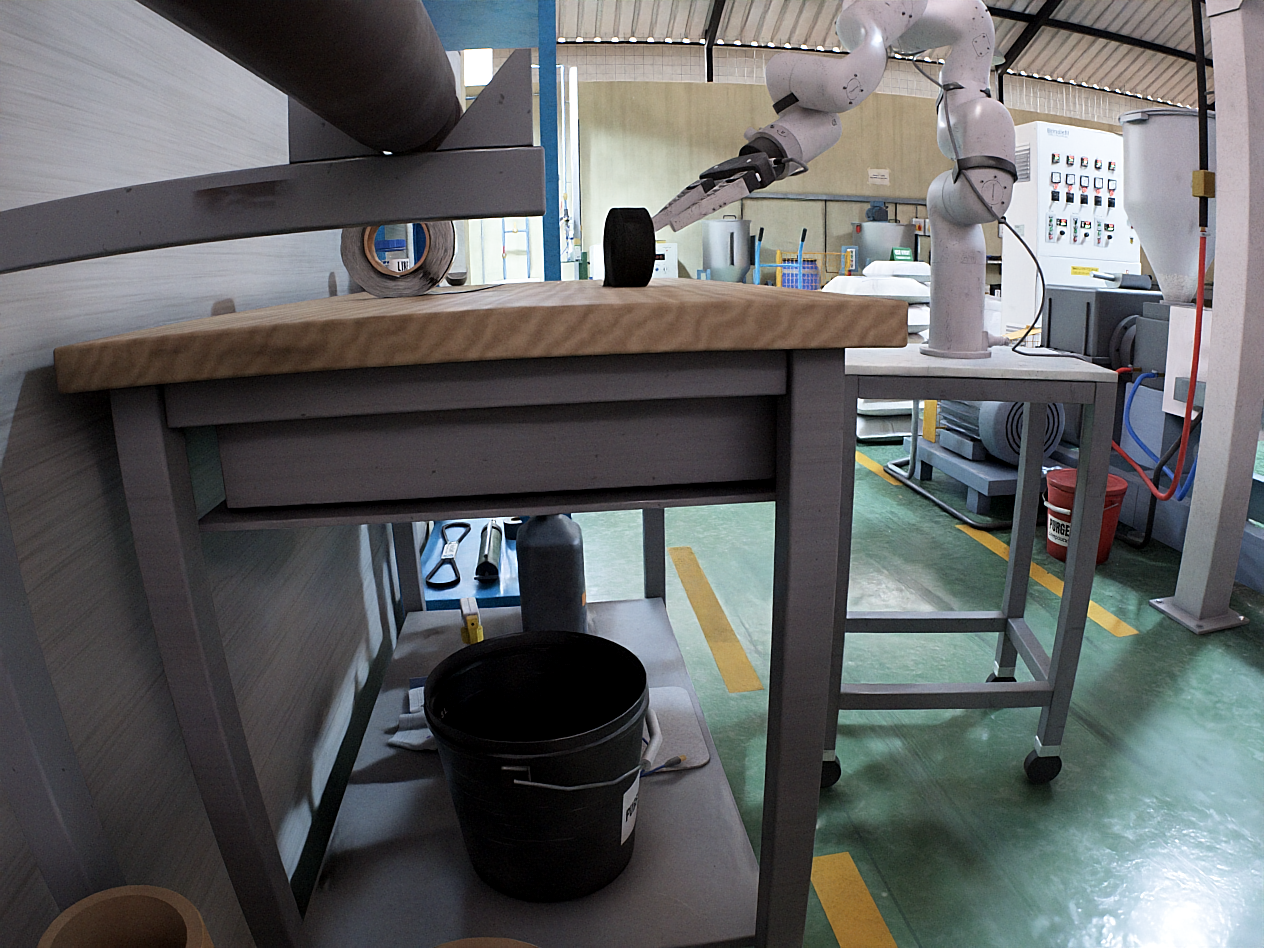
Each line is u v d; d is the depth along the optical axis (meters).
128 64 0.600
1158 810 1.189
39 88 0.463
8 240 0.296
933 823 1.245
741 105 7.817
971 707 1.283
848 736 1.526
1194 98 8.433
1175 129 2.274
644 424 0.662
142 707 0.630
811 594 0.658
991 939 0.974
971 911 1.035
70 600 0.532
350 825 0.995
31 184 0.472
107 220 0.304
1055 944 0.943
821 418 0.620
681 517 2.928
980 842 1.183
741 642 1.949
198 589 0.602
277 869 0.690
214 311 0.855
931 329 1.285
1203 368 2.312
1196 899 0.965
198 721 0.613
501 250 7.882
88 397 0.576
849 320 0.572
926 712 1.592
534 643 1.032
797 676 0.677
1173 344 2.453
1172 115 2.268
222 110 0.843
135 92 0.622
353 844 0.957
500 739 1.032
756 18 7.437
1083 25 7.313
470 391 0.587
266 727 0.941
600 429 0.658
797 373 0.608
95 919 0.303
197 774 0.626
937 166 8.247
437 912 0.847
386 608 1.738
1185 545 1.919
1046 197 3.786
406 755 1.168
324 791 1.145
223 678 0.634
